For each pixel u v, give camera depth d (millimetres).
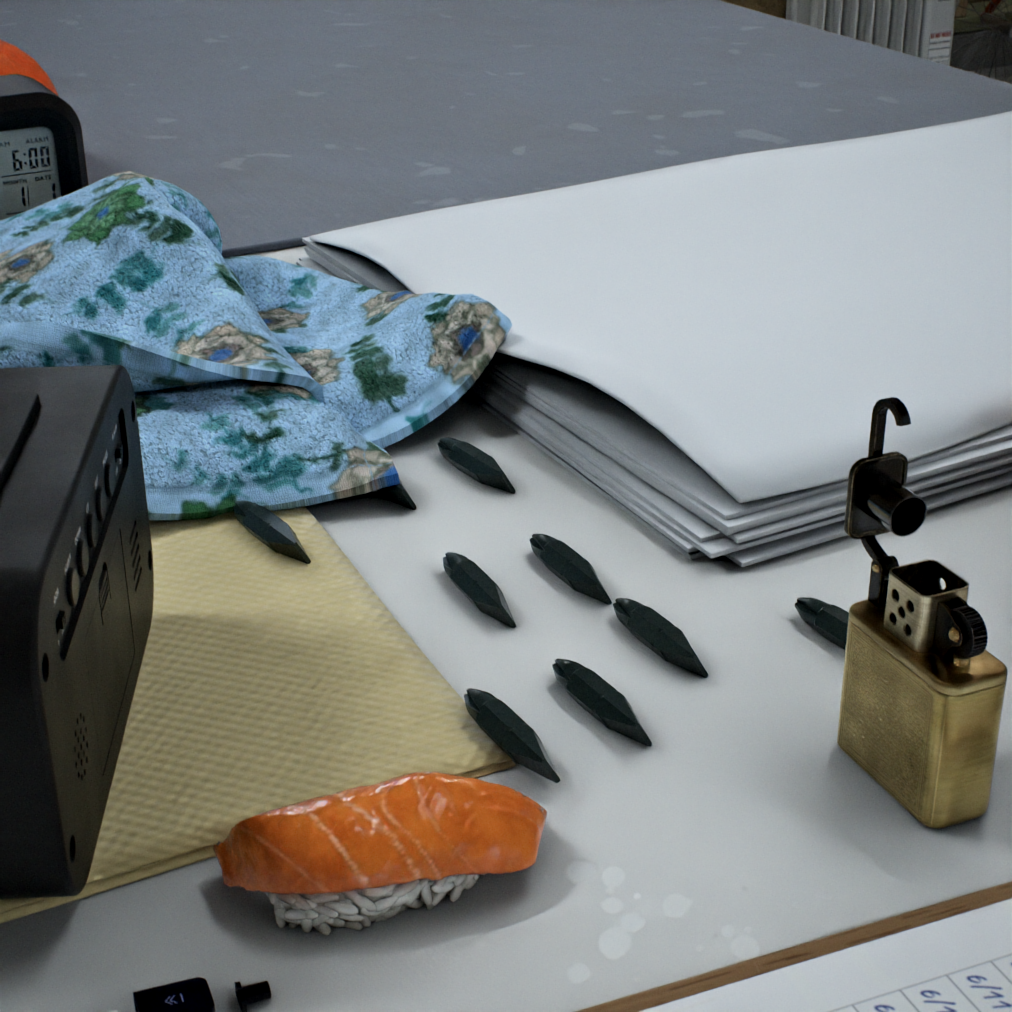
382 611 467
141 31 1166
